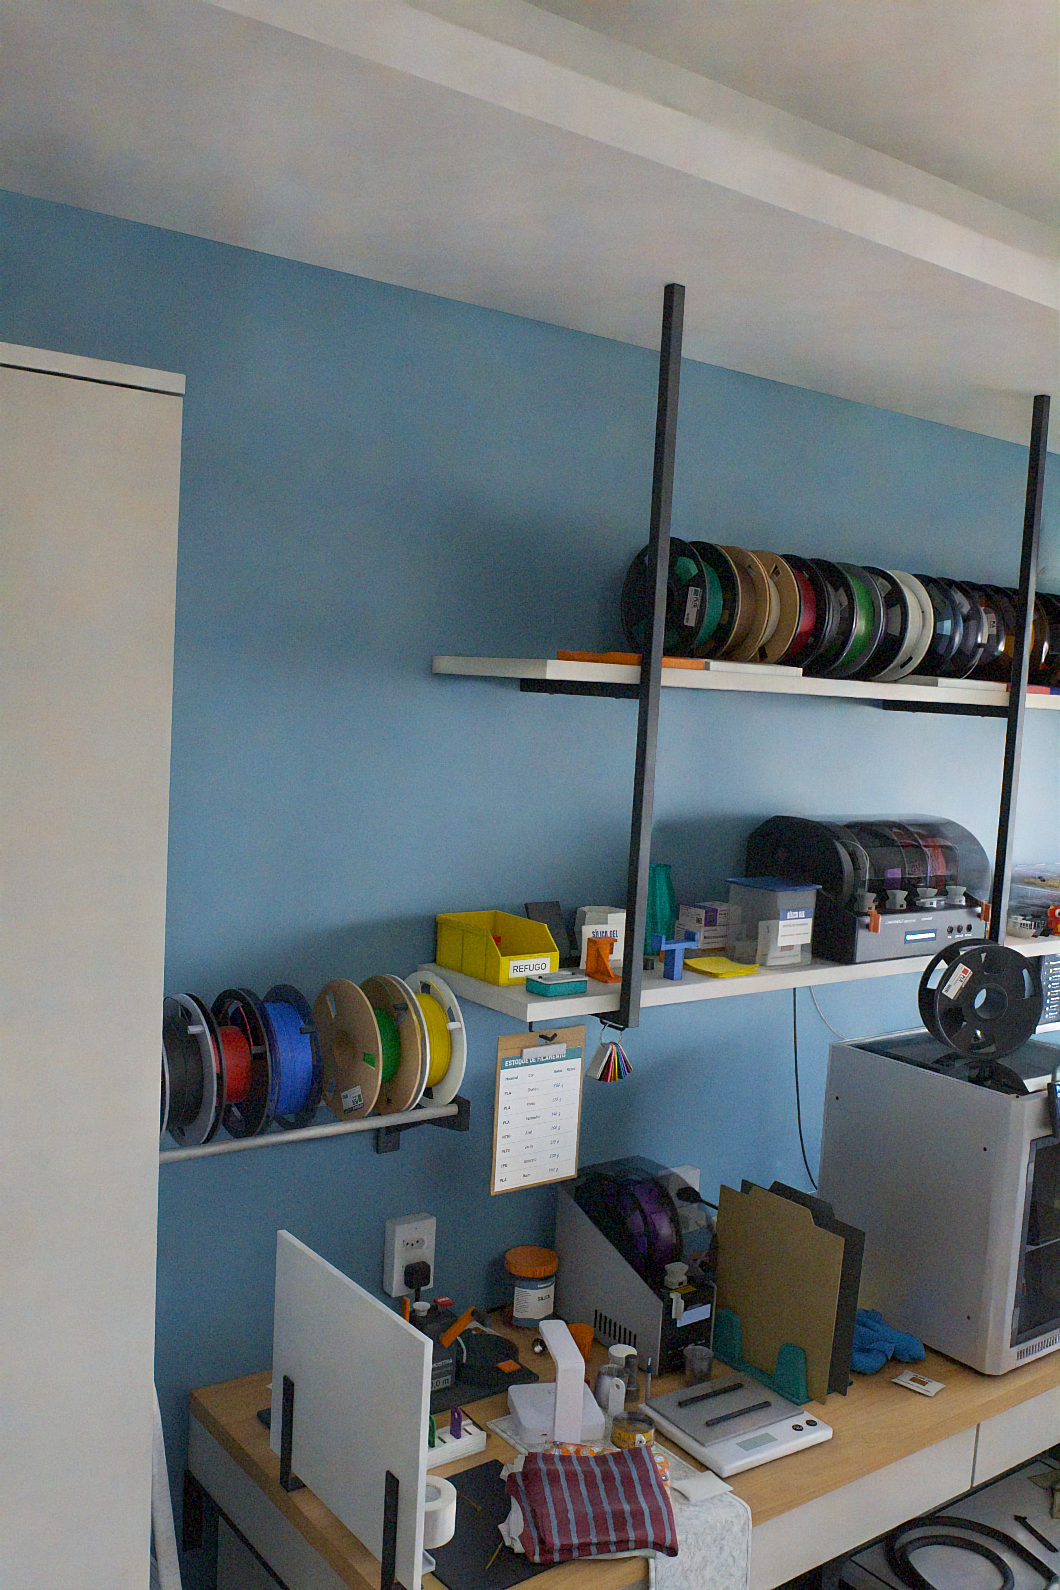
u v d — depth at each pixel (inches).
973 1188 85.92
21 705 48.37
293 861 79.71
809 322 82.57
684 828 97.90
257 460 75.71
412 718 83.47
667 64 66.34
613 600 91.80
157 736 51.47
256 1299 81.32
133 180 64.21
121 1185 52.51
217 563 74.98
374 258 74.65
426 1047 75.54
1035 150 74.15
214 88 53.39
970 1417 82.04
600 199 63.60
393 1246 85.37
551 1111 80.79
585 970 86.37
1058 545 121.37
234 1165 79.52
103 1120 51.80
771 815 103.08
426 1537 65.50
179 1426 79.16
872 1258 92.31
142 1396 53.94
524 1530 66.37
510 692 87.60
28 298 67.56
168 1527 57.47
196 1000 70.84
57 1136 50.80
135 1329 53.47
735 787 100.50
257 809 78.00
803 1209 82.69
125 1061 52.08
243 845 77.72
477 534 84.82
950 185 79.68
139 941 51.91
